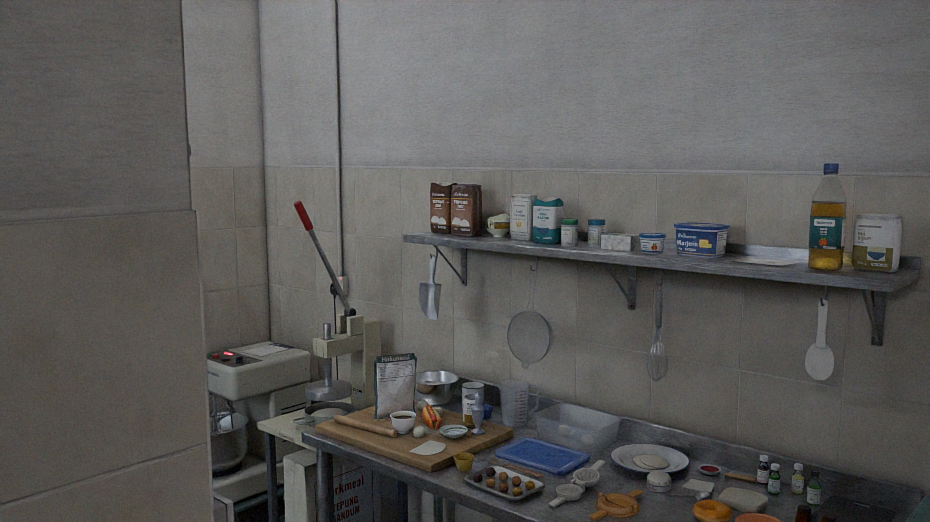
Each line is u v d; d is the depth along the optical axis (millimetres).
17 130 826
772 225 2337
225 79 3831
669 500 2247
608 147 2686
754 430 2439
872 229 2031
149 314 945
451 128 3154
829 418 2285
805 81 2239
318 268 3813
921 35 2038
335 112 3579
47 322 860
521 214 2782
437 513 3311
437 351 3328
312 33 3671
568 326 2866
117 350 920
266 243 4079
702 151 2464
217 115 3816
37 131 841
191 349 990
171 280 962
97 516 919
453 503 3358
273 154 3973
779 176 2309
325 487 2831
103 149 894
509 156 2974
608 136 2682
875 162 2140
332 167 3674
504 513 2202
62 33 851
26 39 825
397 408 2876
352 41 3493
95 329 899
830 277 2003
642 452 2590
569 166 2799
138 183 927
